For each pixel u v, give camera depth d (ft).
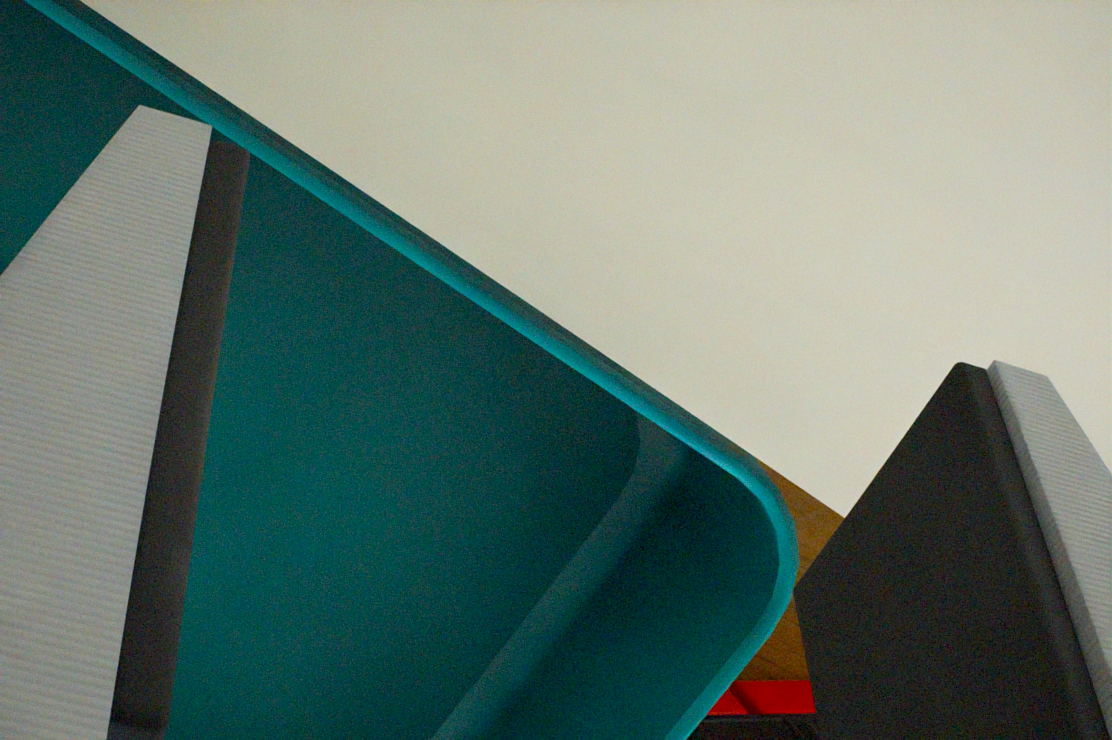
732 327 0.624
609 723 0.906
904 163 0.429
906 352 0.552
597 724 0.917
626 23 0.439
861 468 0.704
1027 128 0.379
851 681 0.288
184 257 0.223
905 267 0.489
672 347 0.688
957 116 0.392
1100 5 0.320
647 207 0.556
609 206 0.575
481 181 0.621
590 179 0.560
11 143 0.901
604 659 0.955
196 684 1.008
